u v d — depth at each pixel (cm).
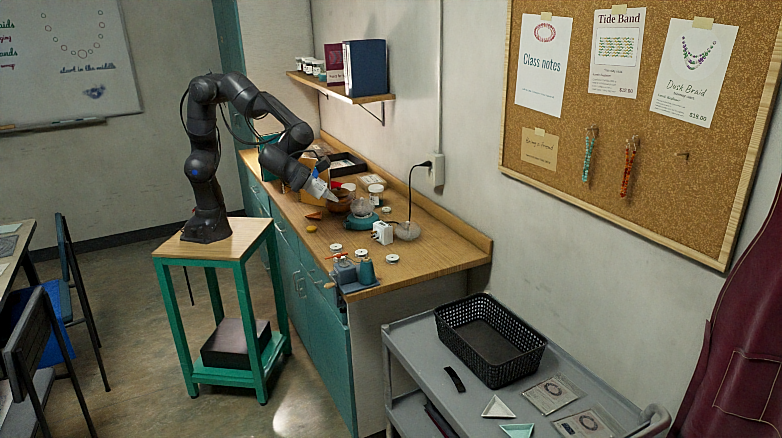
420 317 159.5
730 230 95.3
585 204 128.6
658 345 118.6
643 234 114.1
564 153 132.4
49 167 346.3
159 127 369.5
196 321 292.2
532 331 137.9
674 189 105.2
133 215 383.5
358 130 267.8
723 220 96.8
